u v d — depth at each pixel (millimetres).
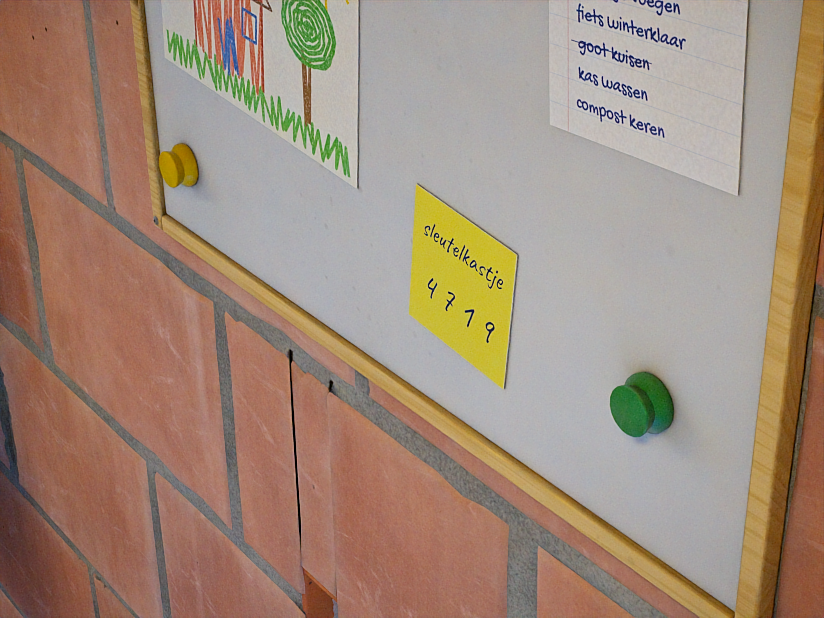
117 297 1143
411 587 903
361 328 839
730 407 616
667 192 608
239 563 1110
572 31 622
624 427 653
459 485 828
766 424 597
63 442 1349
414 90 728
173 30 910
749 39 548
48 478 1416
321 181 826
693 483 650
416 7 706
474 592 845
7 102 1201
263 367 978
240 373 1009
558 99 642
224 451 1072
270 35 819
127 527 1281
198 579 1187
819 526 609
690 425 640
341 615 992
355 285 830
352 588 967
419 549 881
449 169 725
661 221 616
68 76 1086
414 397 808
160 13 919
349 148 789
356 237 814
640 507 685
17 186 1248
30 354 1352
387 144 762
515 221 695
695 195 595
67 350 1269
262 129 861
